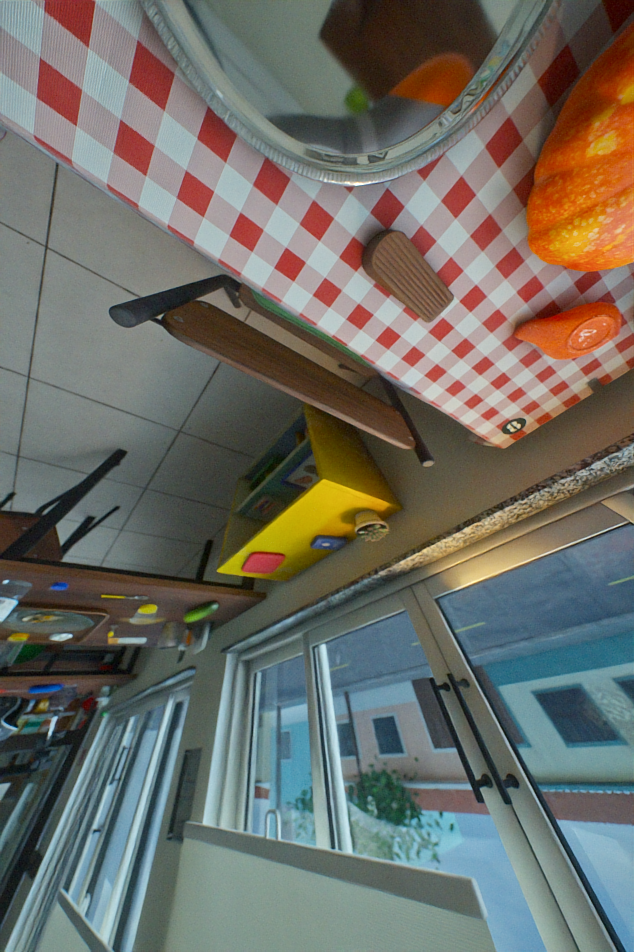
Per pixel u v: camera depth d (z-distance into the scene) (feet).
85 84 0.666
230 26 0.629
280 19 0.629
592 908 0.980
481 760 1.384
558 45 0.694
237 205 0.843
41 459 4.094
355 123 0.748
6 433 3.722
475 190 0.873
